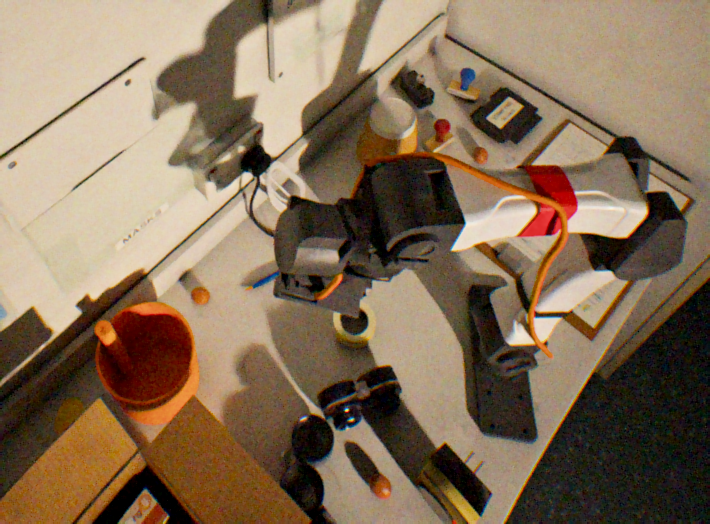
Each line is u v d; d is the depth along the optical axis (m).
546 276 0.758
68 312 0.915
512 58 1.300
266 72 0.971
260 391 0.944
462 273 1.040
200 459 0.757
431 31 1.312
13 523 0.686
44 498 0.704
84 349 0.961
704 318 1.816
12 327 0.839
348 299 0.754
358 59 1.178
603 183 0.621
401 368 0.951
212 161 0.933
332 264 0.633
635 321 1.426
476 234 0.605
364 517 0.835
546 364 0.940
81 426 0.724
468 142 1.202
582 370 0.932
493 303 0.849
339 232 0.623
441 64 1.329
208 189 0.948
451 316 0.996
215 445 0.763
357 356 0.967
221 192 0.981
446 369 0.946
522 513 1.555
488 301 0.855
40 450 0.911
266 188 1.128
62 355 0.939
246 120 0.979
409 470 0.865
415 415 0.908
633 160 0.640
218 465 0.750
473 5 1.303
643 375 1.729
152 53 0.764
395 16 1.198
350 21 1.048
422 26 1.315
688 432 1.654
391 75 1.277
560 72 1.229
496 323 0.849
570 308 0.777
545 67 1.250
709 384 1.717
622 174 0.629
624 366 1.744
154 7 0.726
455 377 0.937
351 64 1.168
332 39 1.068
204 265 1.079
